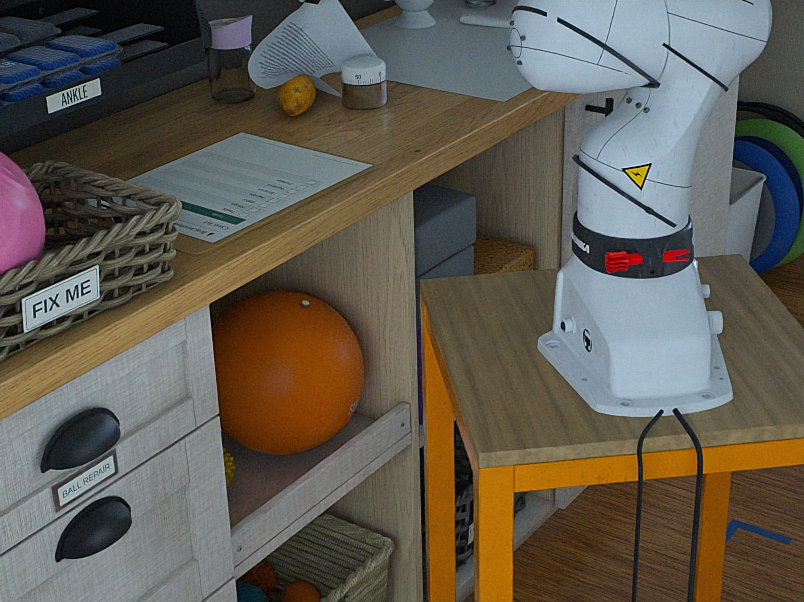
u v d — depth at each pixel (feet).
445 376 4.929
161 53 5.572
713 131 9.425
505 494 4.353
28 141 6.101
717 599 6.122
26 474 4.491
